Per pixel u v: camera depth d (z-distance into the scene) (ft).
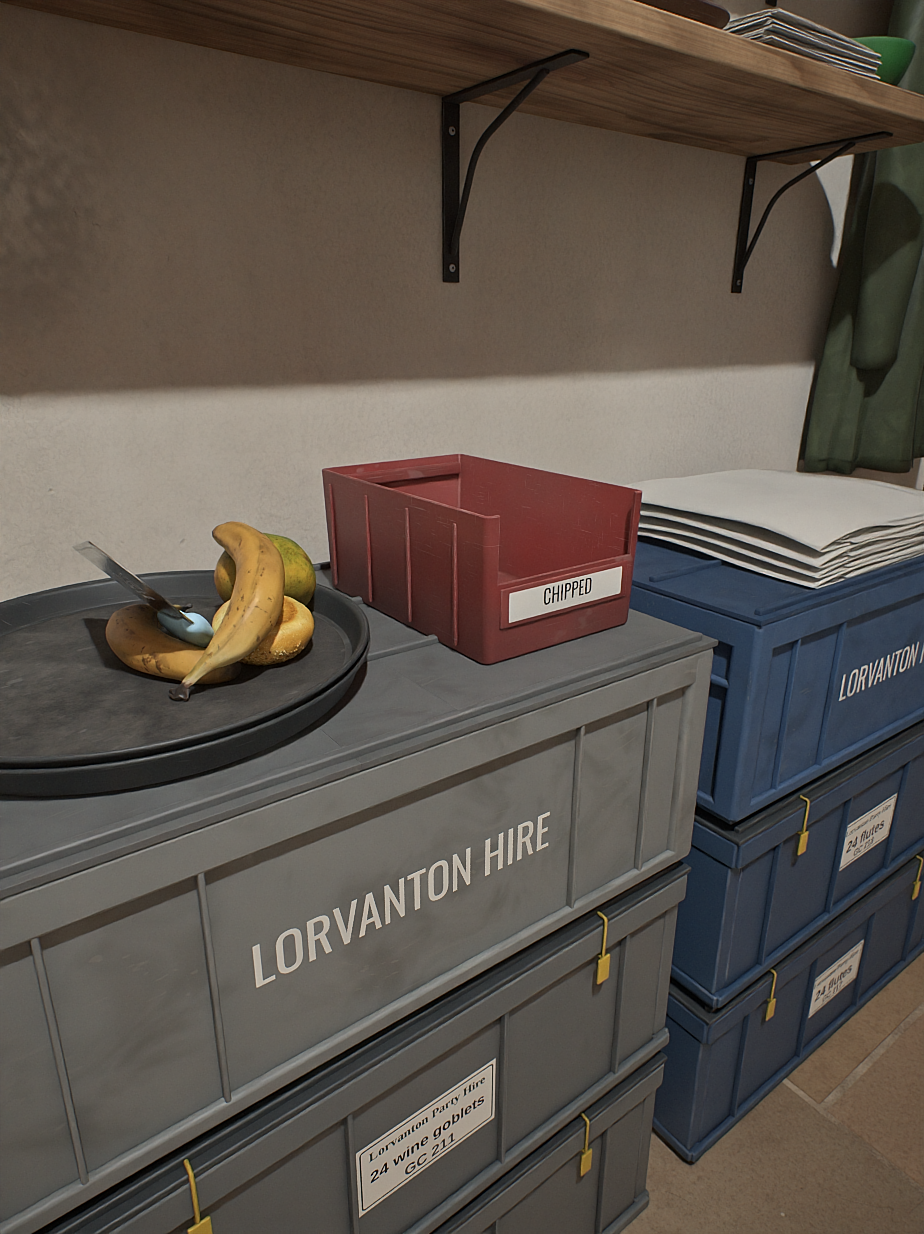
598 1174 2.725
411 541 2.174
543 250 3.250
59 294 2.282
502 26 2.147
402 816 1.722
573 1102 2.468
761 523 2.758
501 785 1.884
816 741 2.838
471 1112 2.166
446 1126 2.114
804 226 4.216
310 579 2.111
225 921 1.524
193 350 2.540
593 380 3.614
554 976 2.188
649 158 3.453
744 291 4.072
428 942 1.884
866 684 2.950
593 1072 2.515
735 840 2.624
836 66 2.836
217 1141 1.646
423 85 2.667
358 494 2.353
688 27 2.338
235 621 1.726
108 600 2.312
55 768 1.401
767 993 3.110
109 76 2.216
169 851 1.383
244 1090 1.647
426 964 1.901
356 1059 1.834
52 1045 1.362
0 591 2.400
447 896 1.879
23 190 2.169
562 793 2.030
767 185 3.954
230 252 2.527
